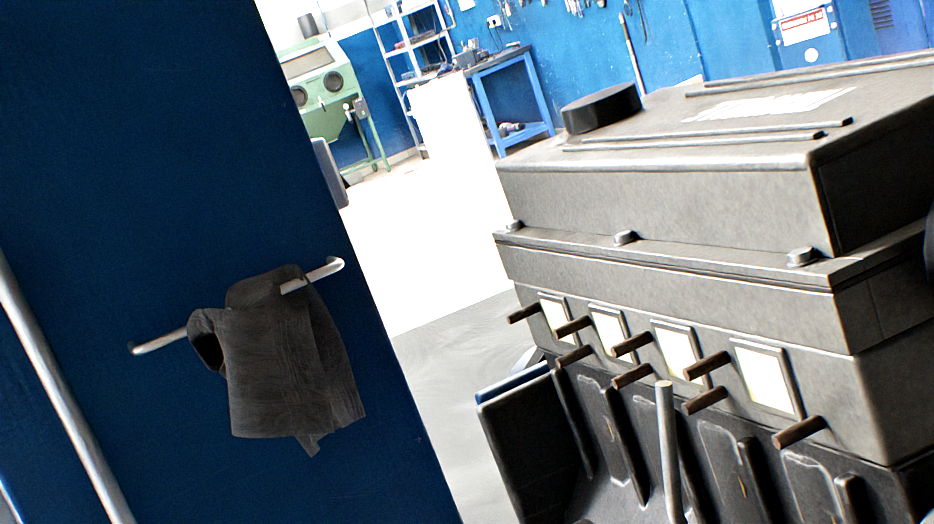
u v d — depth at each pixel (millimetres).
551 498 980
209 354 1229
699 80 8010
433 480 1373
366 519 1358
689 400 688
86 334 1236
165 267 1247
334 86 12662
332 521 1347
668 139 699
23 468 1241
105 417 1255
